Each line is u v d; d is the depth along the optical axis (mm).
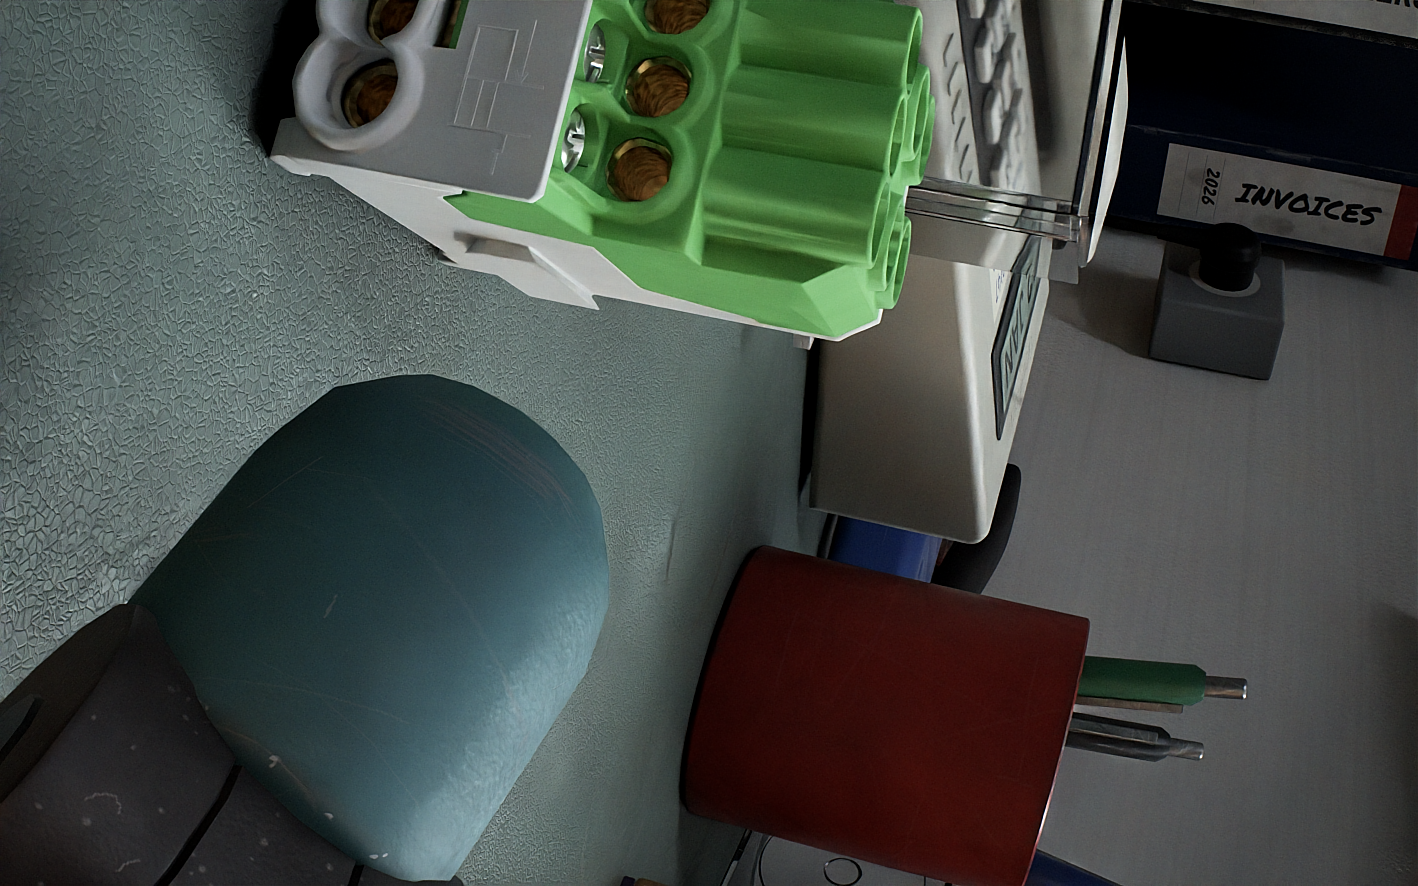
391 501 106
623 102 156
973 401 434
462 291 209
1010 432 488
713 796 405
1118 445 906
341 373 181
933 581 706
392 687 99
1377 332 984
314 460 109
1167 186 1066
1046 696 371
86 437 137
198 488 156
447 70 147
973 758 370
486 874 268
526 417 117
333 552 103
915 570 563
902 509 469
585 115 151
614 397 281
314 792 94
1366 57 1144
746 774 395
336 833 95
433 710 100
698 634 389
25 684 111
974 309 423
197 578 103
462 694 101
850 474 470
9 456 127
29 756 88
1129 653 759
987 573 733
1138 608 787
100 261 134
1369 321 997
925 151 177
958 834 373
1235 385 948
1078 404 944
